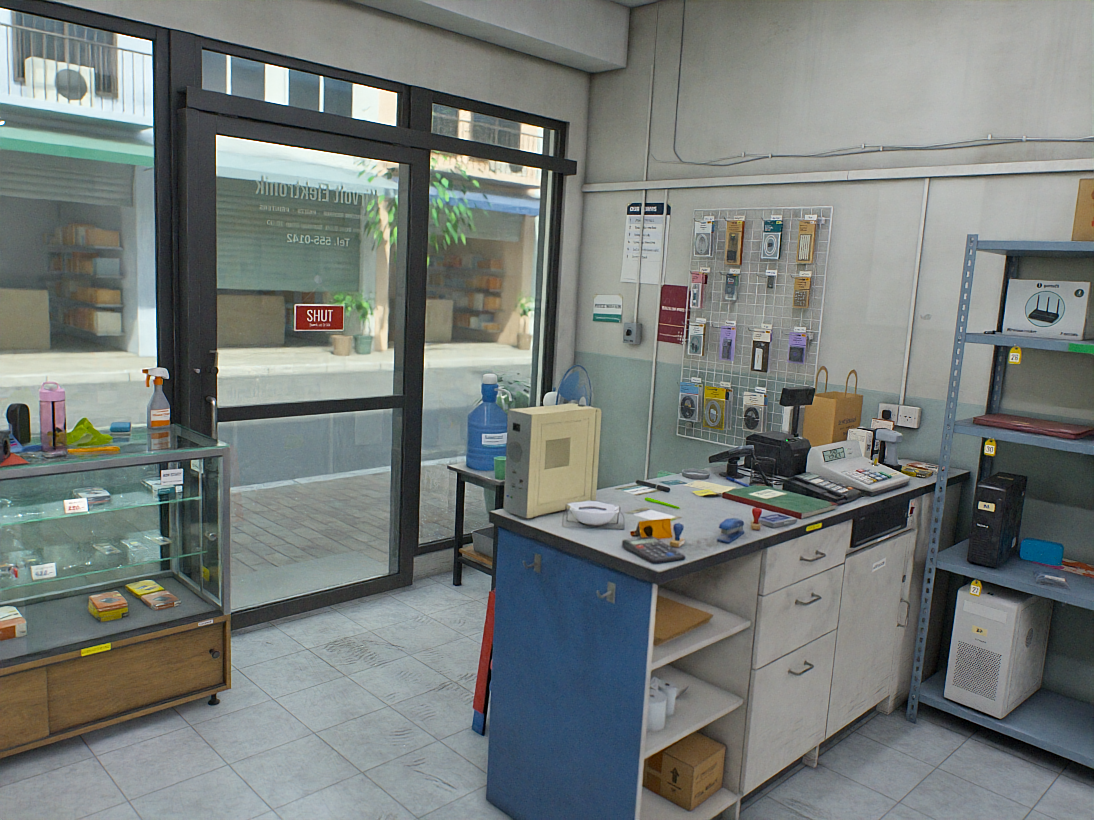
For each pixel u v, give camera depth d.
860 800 2.676
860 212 3.666
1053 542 3.095
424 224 4.124
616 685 2.153
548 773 2.362
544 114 4.524
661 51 4.358
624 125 4.566
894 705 3.270
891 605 3.056
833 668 2.791
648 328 4.544
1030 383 3.234
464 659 3.508
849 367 3.751
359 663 3.421
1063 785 2.816
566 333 4.882
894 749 2.988
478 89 4.199
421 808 2.518
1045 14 3.111
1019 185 3.214
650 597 2.053
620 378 4.710
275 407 3.616
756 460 2.893
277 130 3.444
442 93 4.086
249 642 3.553
